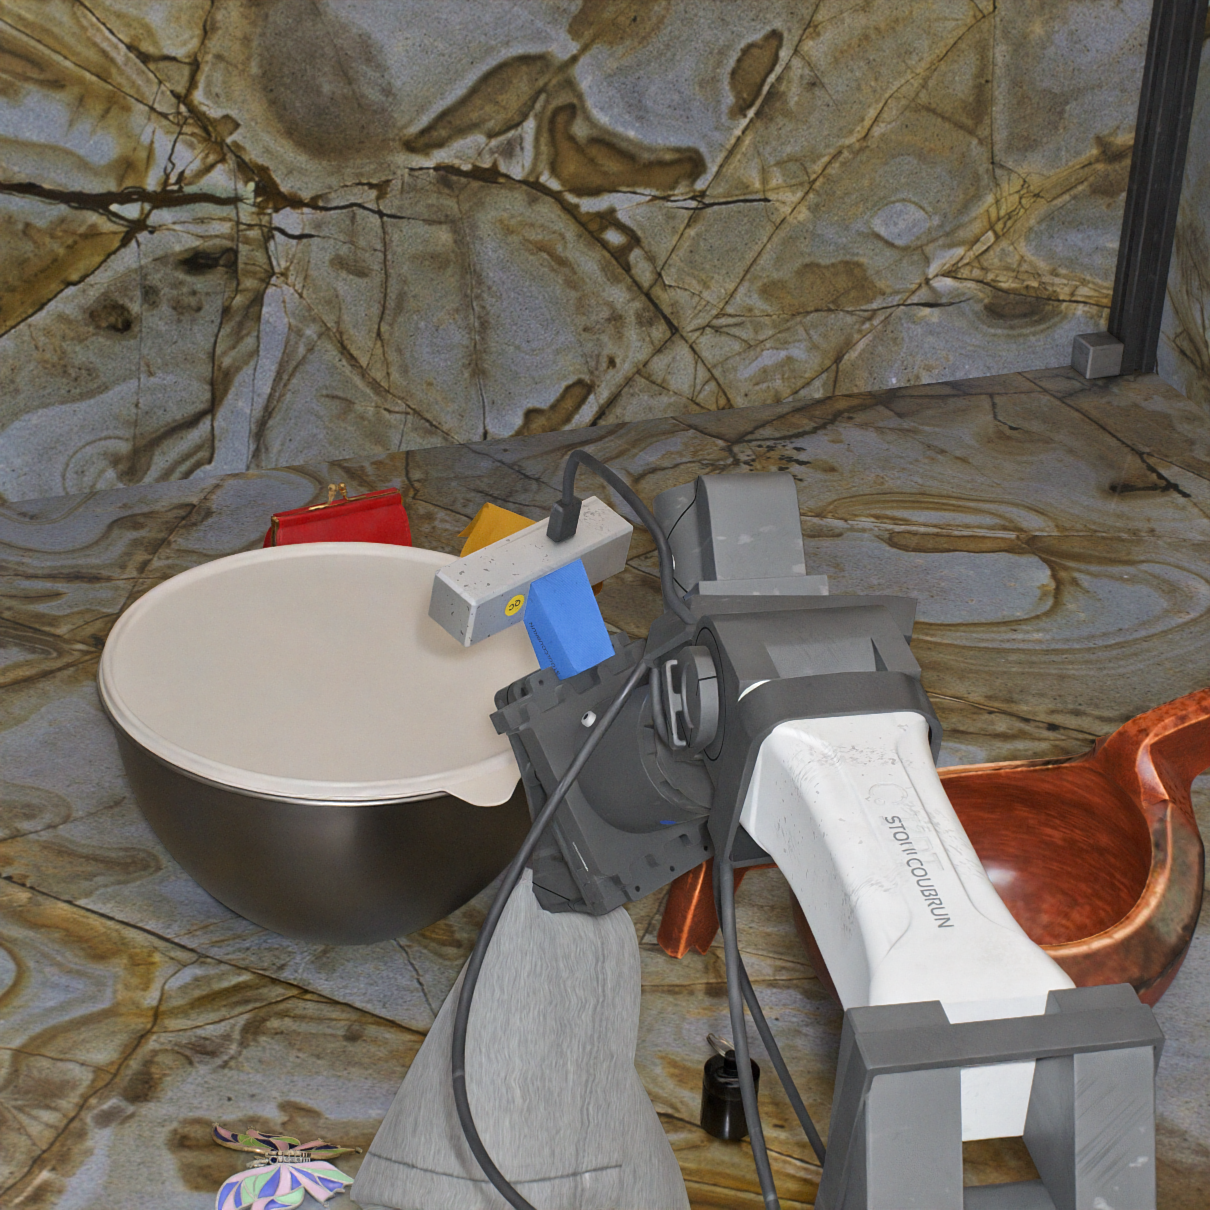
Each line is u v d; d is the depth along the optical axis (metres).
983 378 2.297
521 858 1.113
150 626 1.603
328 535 1.916
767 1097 1.516
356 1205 1.428
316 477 2.094
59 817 1.705
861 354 2.248
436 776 1.478
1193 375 2.273
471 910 1.646
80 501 2.045
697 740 1.075
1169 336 2.297
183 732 1.511
